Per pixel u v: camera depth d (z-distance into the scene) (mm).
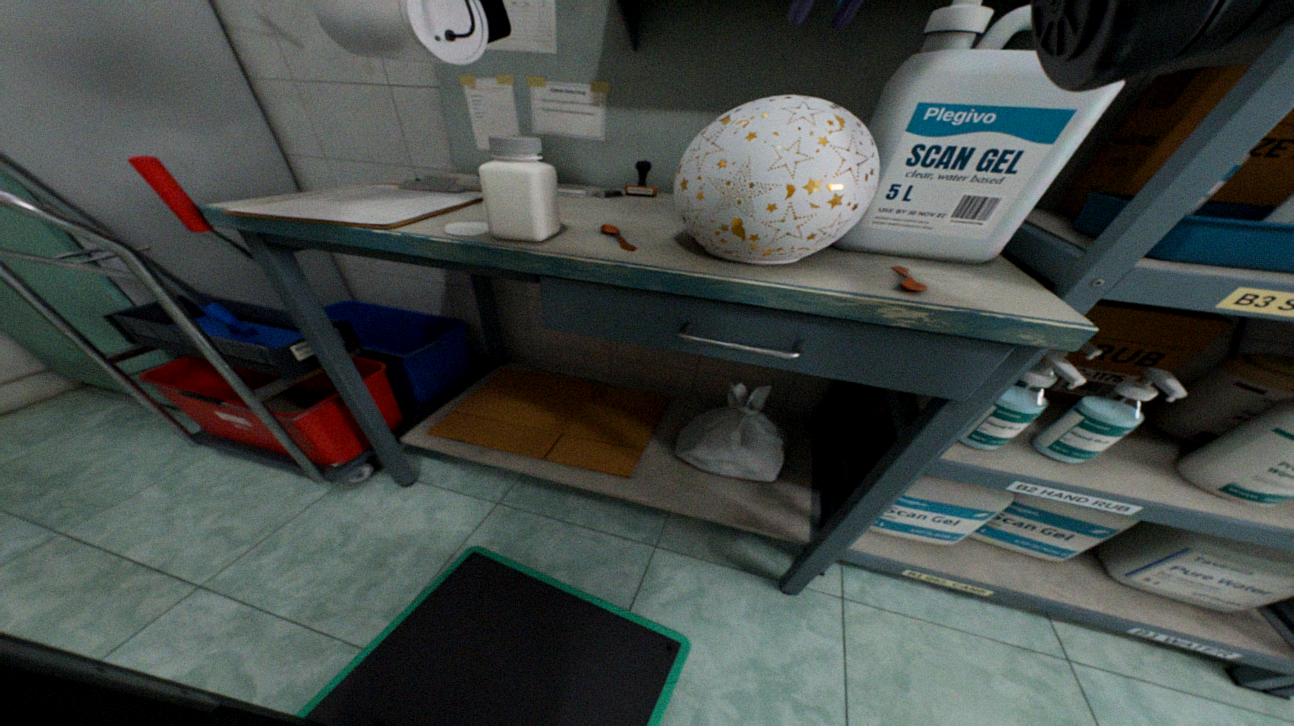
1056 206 727
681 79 740
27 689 142
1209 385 683
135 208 881
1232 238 411
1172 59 163
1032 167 432
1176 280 404
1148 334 688
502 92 836
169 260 956
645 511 1084
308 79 949
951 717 736
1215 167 344
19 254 656
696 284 442
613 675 582
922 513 830
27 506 1004
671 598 892
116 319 867
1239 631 771
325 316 746
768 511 890
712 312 471
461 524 1023
